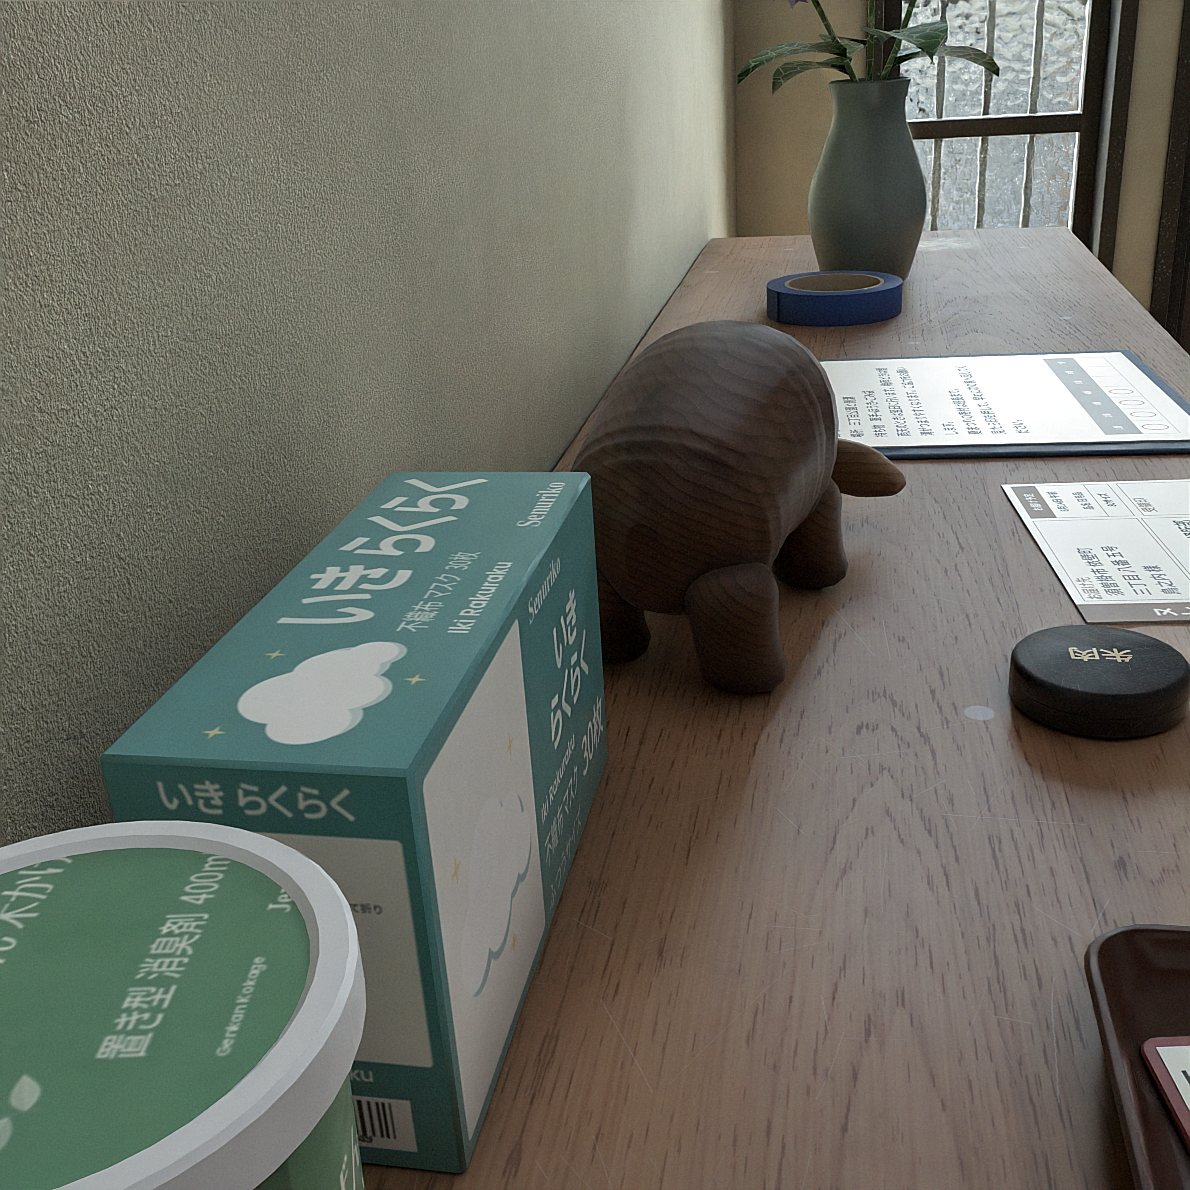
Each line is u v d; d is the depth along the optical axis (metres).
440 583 0.329
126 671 0.317
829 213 1.158
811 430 0.494
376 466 0.481
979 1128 0.290
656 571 0.462
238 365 0.372
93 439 0.302
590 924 0.365
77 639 0.297
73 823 0.297
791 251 1.398
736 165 1.853
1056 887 0.367
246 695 0.278
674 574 0.460
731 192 1.790
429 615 0.311
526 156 0.687
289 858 0.196
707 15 1.470
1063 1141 0.285
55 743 0.290
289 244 0.403
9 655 0.273
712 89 1.535
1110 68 1.740
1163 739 0.437
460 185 0.575
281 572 0.403
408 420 0.514
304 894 0.188
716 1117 0.298
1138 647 0.461
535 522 0.366
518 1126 0.299
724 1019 0.327
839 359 0.932
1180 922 0.350
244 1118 0.149
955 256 1.309
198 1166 0.145
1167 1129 0.279
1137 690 0.433
